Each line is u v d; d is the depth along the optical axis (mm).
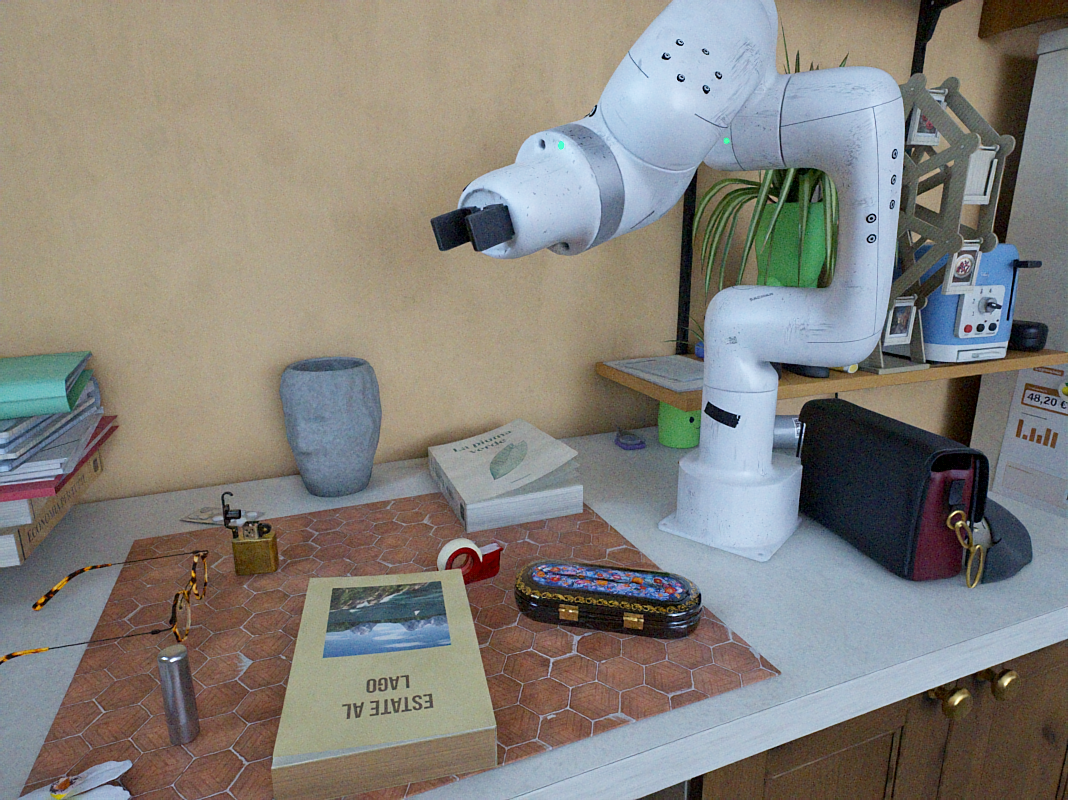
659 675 499
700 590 621
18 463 585
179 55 772
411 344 958
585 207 370
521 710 463
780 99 550
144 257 805
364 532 738
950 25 1211
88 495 841
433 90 889
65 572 661
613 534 731
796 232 901
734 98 375
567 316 1046
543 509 765
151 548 705
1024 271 1258
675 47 362
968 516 646
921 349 1004
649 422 1156
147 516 790
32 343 782
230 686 490
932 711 595
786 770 533
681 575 593
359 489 859
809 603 599
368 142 873
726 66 372
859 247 562
